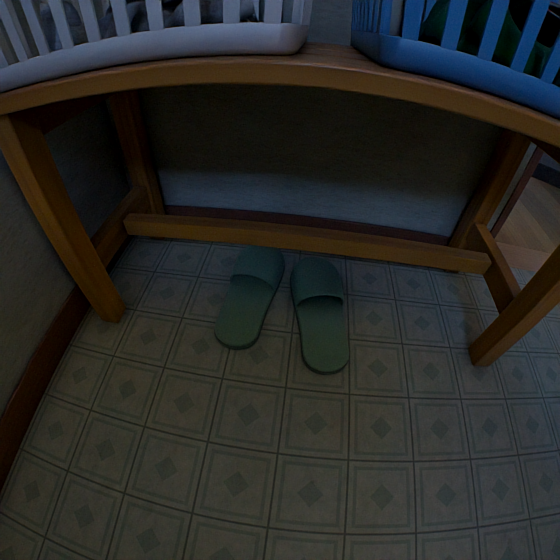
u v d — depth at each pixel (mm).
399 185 525
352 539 282
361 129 457
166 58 186
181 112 470
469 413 387
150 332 481
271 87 424
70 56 177
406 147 465
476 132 413
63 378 409
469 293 558
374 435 375
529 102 160
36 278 373
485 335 419
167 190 606
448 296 551
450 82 172
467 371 437
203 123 484
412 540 274
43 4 171
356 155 496
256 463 350
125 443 354
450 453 348
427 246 439
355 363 453
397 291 557
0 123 210
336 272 533
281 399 413
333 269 536
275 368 446
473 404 397
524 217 796
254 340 472
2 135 220
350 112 438
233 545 277
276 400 411
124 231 486
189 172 567
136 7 173
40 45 166
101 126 464
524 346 466
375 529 289
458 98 157
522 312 335
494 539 258
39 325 385
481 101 154
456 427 374
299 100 436
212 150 525
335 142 484
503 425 368
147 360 445
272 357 459
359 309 526
